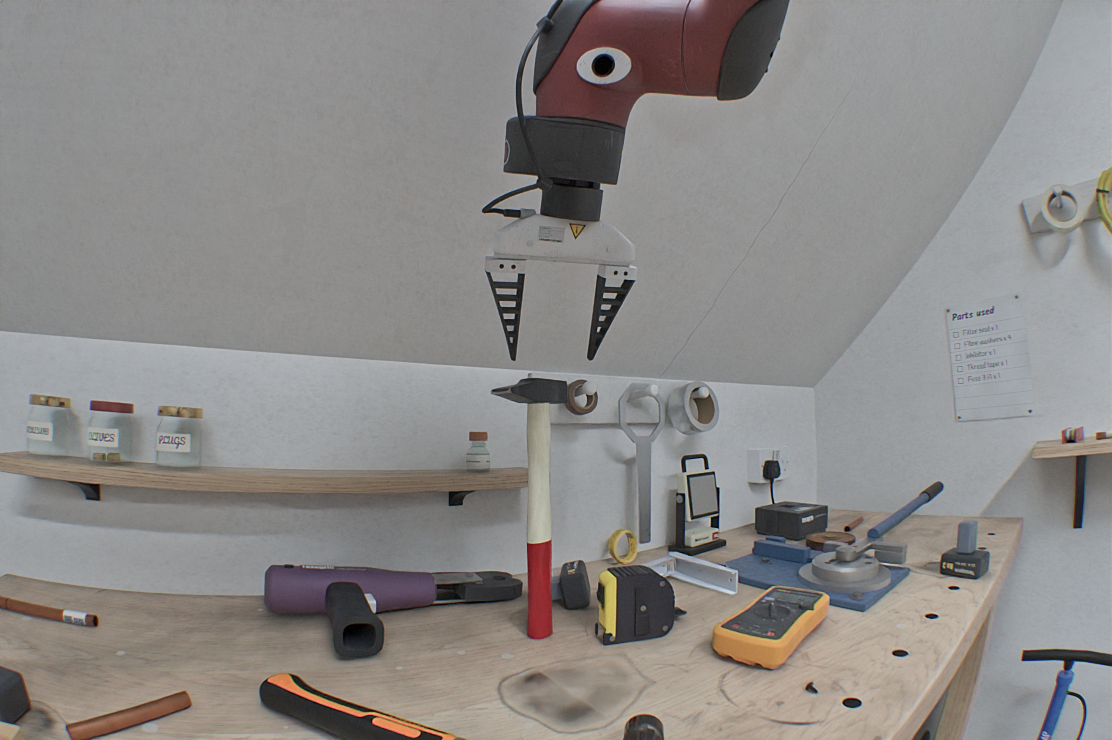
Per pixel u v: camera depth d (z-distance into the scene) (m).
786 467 1.109
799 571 0.609
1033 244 0.722
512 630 0.516
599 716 0.329
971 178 0.848
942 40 0.546
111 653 0.290
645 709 0.335
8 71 0.217
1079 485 0.566
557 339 0.784
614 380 0.883
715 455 1.027
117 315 0.471
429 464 0.707
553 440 0.822
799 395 1.244
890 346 1.079
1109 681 0.363
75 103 0.290
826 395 1.251
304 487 0.523
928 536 0.723
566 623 0.538
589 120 0.354
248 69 0.361
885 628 0.408
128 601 0.416
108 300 0.452
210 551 0.524
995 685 0.641
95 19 0.246
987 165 0.811
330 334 0.625
